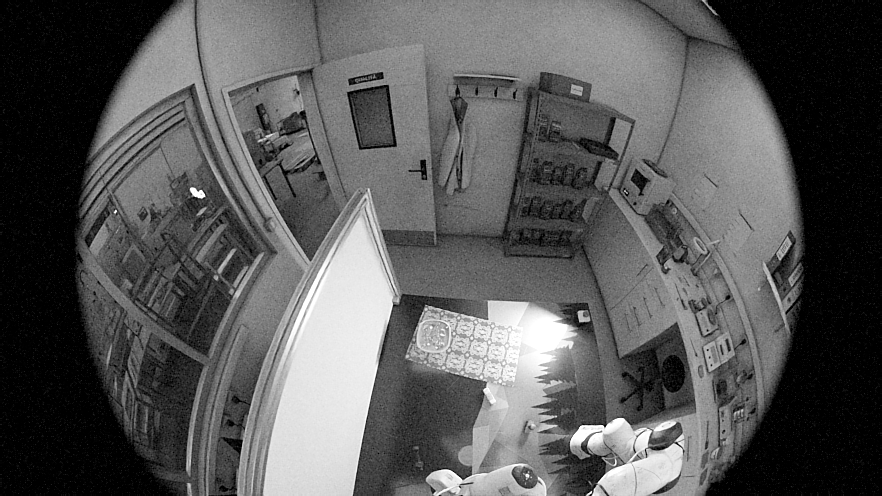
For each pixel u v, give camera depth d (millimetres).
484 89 1377
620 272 1601
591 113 1338
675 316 834
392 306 1223
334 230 581
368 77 1211
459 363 986
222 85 477
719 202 682
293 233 2864
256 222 991
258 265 1077
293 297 429
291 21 663
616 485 144
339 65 1117
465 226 2539
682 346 966
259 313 1005
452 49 1161
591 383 822
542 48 1033
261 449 195
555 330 1062
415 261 2408
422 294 2117
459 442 718
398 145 1650
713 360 462
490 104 1482
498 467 614
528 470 274
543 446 652
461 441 721
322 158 1825
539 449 646
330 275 592
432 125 1679
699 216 950
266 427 239
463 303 1222
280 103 7554
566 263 2293
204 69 309
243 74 573
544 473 551
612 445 380
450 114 1590
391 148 1674
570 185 1771
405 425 779
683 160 1046
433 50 1176
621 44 750
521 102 1424
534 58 1115
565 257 2355
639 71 859
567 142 1510
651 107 1056
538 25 888
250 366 851
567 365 917
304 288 452
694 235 1030
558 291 2049
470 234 2629
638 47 687
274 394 292
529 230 2244
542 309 1160
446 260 2402
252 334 922
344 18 910
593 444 492
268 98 7190
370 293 902
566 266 2263
